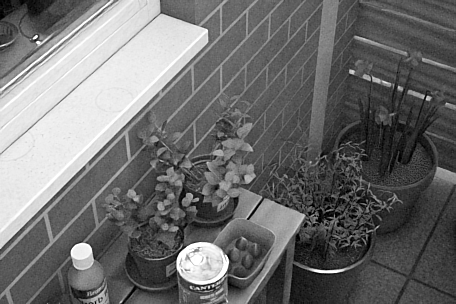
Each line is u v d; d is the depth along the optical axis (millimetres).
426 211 2567
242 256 1462
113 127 1290
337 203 2194
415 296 2322
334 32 2298
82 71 1348
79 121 1283
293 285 2210
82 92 1336
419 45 2395
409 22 2363
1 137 1215
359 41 2503
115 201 1346
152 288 1382
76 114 1295
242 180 1395
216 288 1303
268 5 1774
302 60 2128
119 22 1400
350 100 2676
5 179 1186
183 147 1455
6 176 1190
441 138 2576
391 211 2382
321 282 2106
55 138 1253
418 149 2450
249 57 1784
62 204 1292
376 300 2310
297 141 2359
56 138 1253
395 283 2356
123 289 1408
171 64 1396
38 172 1197
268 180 2242
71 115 1293
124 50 1424
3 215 1133
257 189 2181
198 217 1526
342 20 2326
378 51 2489
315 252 2167
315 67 2255
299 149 2409
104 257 1460
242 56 1746
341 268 2086
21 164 1209
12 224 1132
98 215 1415
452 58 2363
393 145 2459
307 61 2170
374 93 2602
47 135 1257
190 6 1463
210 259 1321
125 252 1469
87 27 1350
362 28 2466
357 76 2596
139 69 1384
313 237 2033
